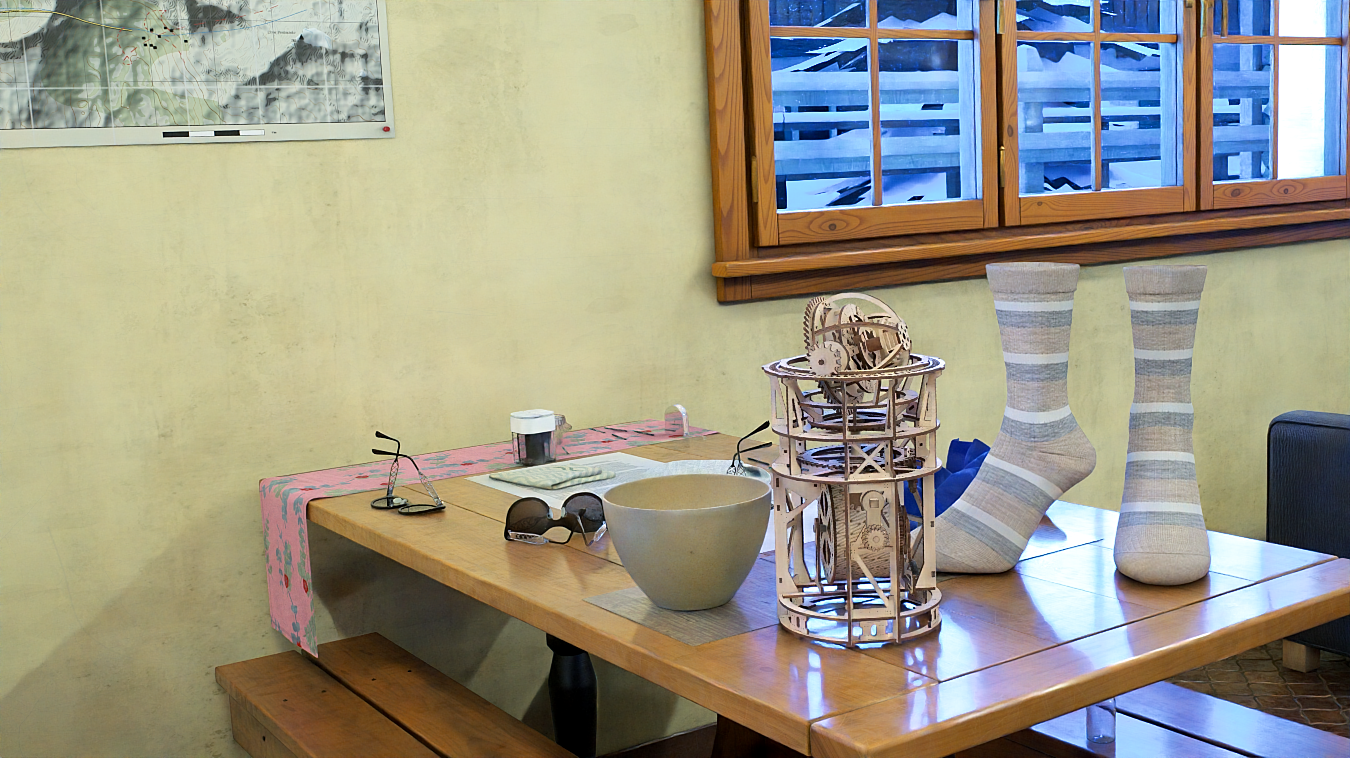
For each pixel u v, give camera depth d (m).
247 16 2.359
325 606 2.527
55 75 2.211
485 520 2.006
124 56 2.262
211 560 2.411
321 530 2.511
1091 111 3.463
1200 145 3.651
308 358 2.470
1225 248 3.752
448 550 1.848
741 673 1.337
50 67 2.206
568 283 2.733
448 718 2.087
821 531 1.478
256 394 2.427
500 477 2.259
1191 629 1.399
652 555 1.493
